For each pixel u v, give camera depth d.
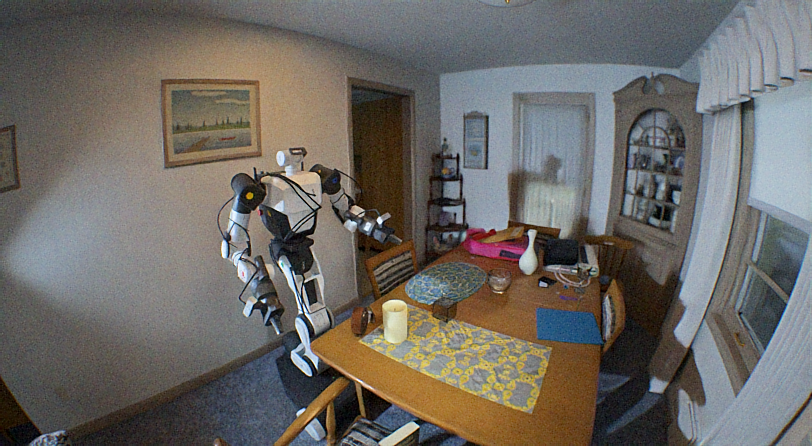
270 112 1.714
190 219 1.398
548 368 0.847
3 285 0.444
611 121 2.204
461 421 0.682
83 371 0.805
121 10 0.757
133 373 1.080
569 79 2.361
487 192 3.249
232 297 1.668
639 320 1.922
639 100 1.814
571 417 0.621
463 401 0.758
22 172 0.542
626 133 2.046
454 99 3.234
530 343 0.996
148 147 1.132
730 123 0.740
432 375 0.881
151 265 1.217
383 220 1.262
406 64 2.740
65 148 0.739
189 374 1.400
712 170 0.968
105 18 0.716
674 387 1.055
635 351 1.618
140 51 0.952
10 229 0.499
